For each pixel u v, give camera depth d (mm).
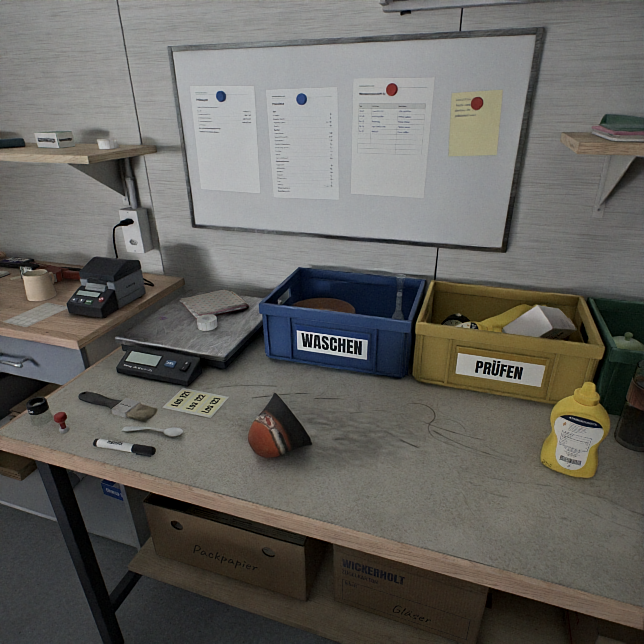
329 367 1243
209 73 1328
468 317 1349
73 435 1004
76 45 1435
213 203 1503
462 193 1248
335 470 901
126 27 1361
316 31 1206
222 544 1352
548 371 1048
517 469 898
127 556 1726
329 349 1204
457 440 975
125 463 925
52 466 1087
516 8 1055
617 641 1022
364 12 1153
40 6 1418
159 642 1452
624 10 998
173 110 1424
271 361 1275
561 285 1279
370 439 981
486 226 1264
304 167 1356
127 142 1522
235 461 927
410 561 751
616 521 786
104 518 1763
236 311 1431
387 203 1324
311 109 1280
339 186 1347
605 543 748
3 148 1451
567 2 1023
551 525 781
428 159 1239
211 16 1272
